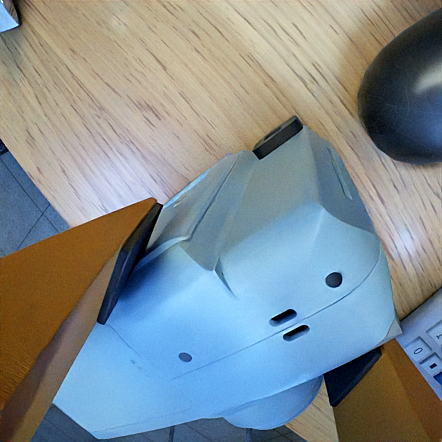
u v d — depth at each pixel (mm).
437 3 120
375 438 58
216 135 165
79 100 169
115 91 164
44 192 195
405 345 175
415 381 63
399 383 61
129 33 152
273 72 149
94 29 153
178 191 179
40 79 168
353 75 142
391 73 115
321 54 141
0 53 165
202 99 159
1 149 541
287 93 151
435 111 110
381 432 58
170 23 147
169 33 149
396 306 181
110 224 72
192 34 148
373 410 64
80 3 148
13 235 1185
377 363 73
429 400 58
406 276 173
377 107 124
